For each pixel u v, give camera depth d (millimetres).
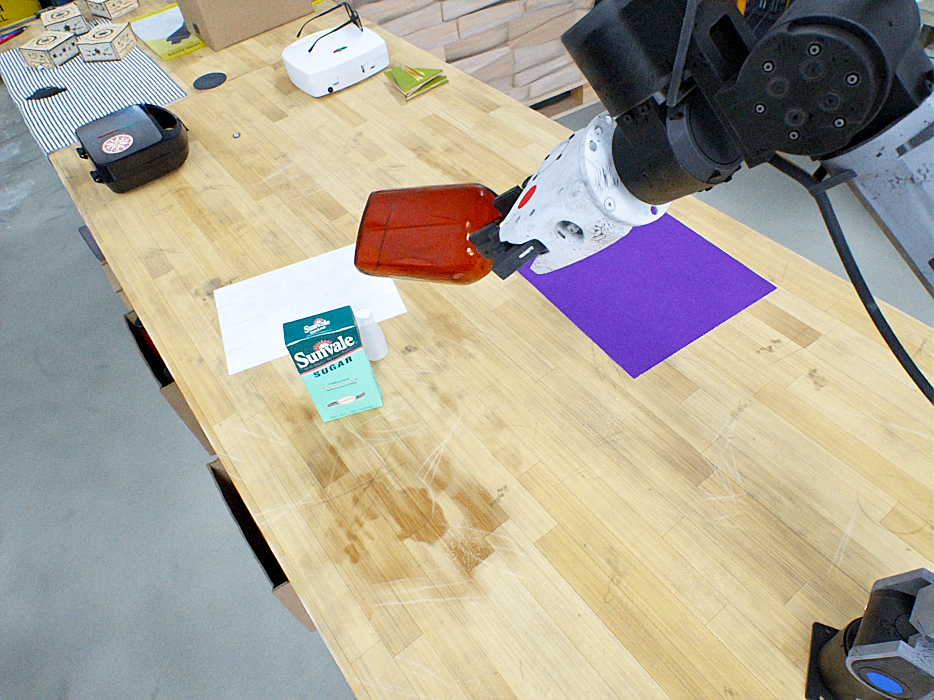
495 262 471
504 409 900
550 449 851
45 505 1810
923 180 275
